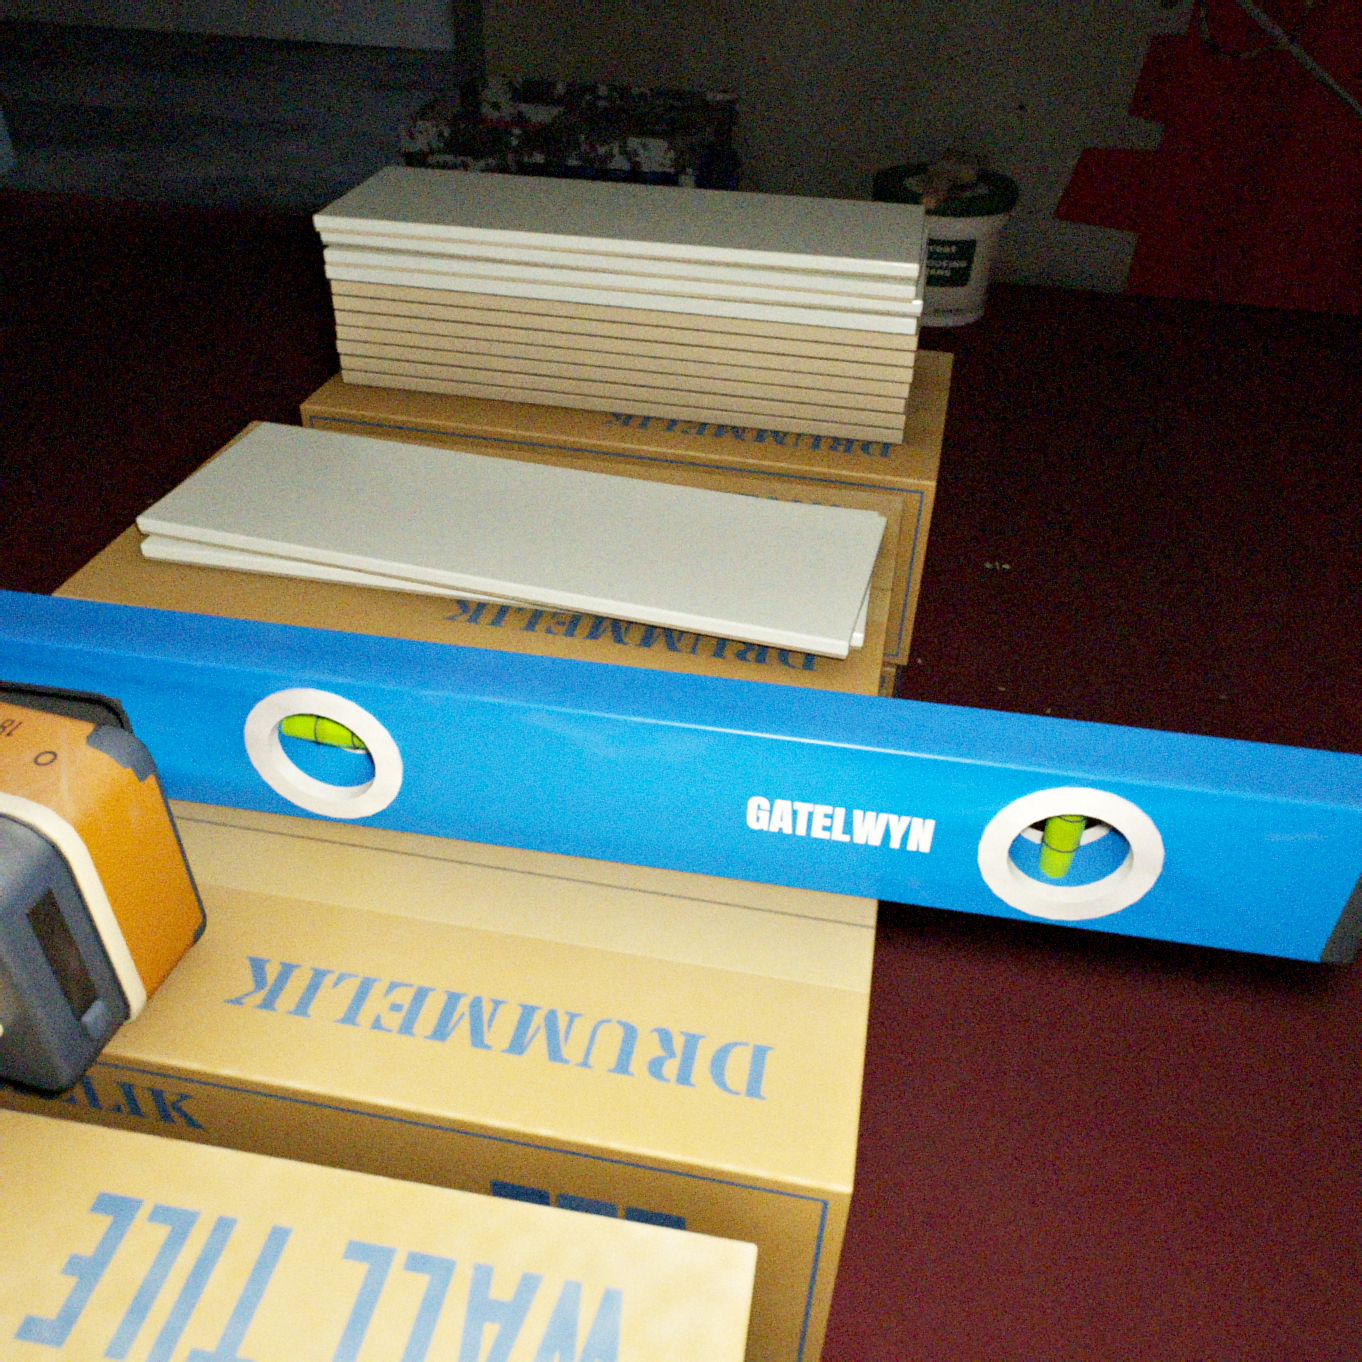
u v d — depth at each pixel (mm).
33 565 1119
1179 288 1743
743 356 608
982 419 1418
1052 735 340
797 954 350
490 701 348
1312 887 335
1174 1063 711
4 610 378
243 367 1493
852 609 466
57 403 1399
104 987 305
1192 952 779
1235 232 1685
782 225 614
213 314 1632
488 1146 310
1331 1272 613
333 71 2925
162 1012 329
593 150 1494
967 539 1194
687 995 337
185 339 1560
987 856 347
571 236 594
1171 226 1698
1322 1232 630
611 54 1734
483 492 534
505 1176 317
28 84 2739
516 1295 270
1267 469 1330
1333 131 1590
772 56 1688
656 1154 299
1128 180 1677
